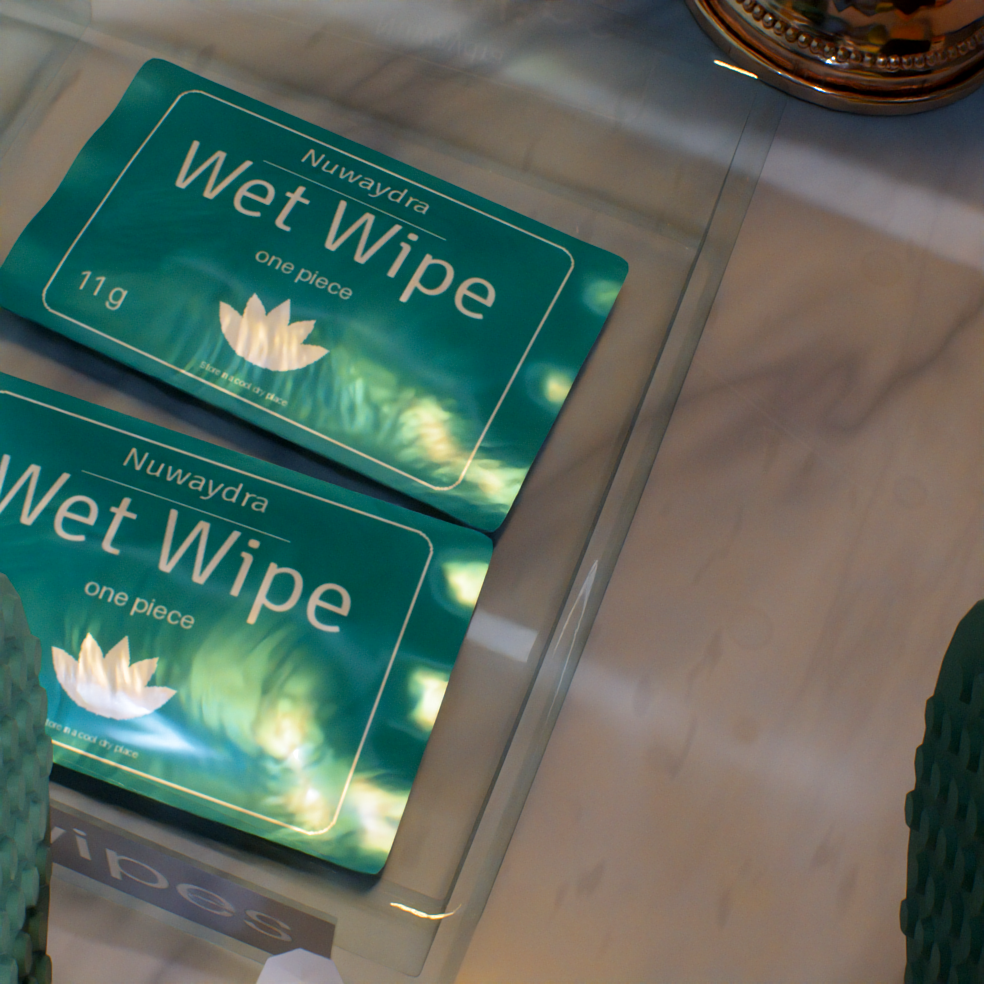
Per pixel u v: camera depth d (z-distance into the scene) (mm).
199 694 229
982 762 117
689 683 249
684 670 250
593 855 237
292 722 229
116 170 265
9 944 122
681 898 236
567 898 234
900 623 257
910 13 287
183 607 233
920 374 276
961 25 293
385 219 264
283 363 252
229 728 228
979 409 274
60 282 256
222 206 261
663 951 232
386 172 270
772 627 254
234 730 228
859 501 265
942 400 274
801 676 252
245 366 252
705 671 250
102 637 230
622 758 244
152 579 234
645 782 242
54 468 241
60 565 234
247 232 259
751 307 278
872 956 235
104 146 267
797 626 255
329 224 261
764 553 259
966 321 281
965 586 261
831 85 295
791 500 264
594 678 248
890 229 287
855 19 288
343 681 233
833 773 246
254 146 268
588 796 241
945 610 259
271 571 237
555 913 233
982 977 114
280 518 242
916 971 131
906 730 250
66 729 227
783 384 272
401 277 259
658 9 302
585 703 247
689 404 269
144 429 248
